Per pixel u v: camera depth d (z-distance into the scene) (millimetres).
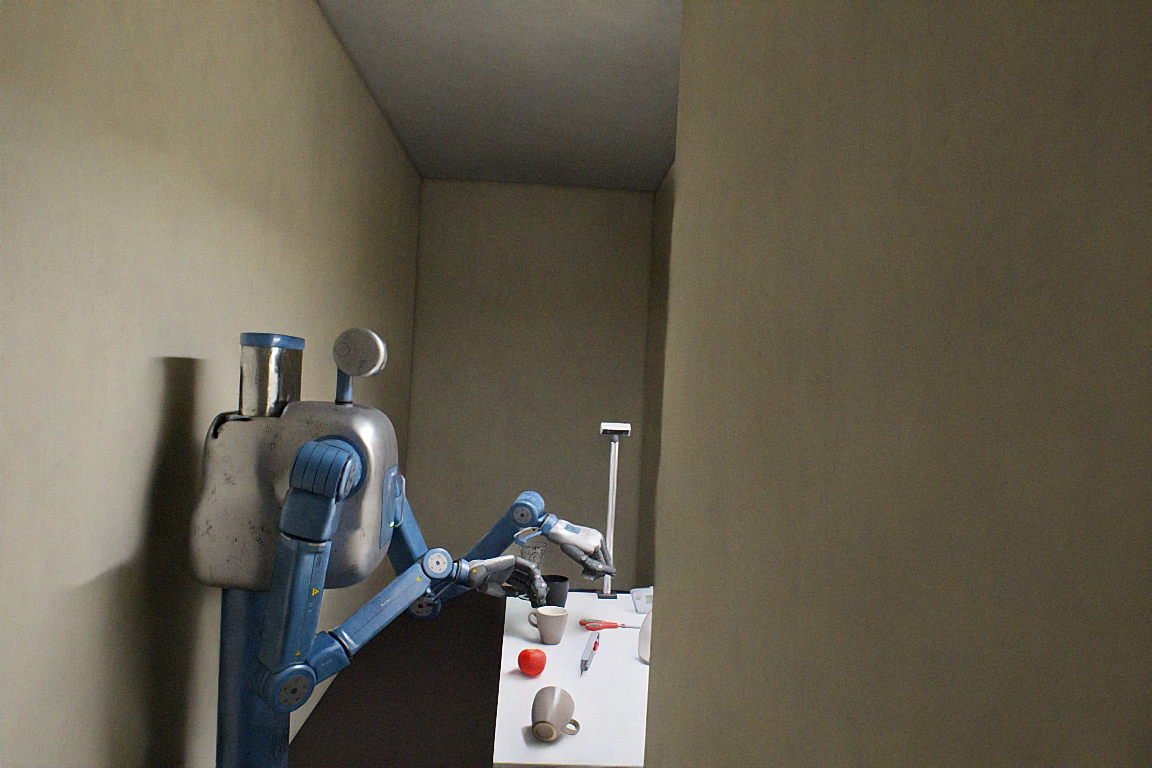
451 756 3062
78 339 1534
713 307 961
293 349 1982
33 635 1430
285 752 2045
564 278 5607
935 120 422
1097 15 296
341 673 3839
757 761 682
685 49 1263
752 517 742
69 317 1500
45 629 1467
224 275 2234
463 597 5272
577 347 5613
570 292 5609
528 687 1792
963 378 382
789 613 621
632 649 2085
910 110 453
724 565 839
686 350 1126
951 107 406
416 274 5567
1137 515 265
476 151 4853
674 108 3910
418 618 2374
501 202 5587
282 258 2723
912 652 418
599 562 2168
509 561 2109
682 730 1011
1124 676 266
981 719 350
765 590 688
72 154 1479
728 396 862
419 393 5572
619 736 1565
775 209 717
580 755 1477
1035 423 324
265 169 2511
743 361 805
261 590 1843
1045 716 306
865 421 496
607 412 5624
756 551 723
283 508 1704
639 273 5628
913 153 447
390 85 3785
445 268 5574
